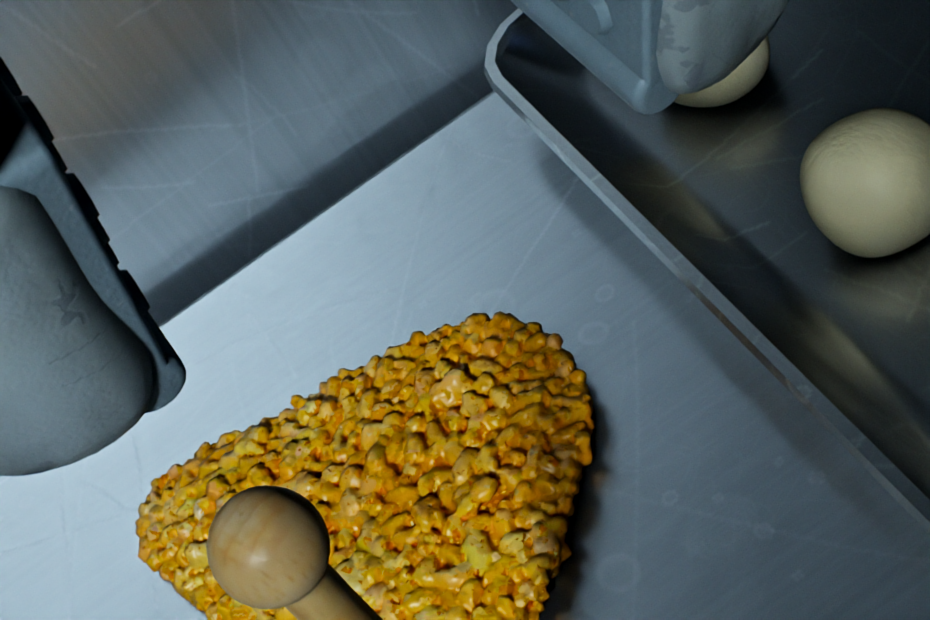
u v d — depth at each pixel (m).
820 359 0.247
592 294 0.290
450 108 0.353
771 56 0.306
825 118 0.288
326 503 0.273
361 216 0.335
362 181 0.354
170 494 0.294
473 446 0.269
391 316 0.310
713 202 0.287
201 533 0.282
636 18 0.087
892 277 0.258
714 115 0.302
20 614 0.301
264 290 0.333
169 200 0.333
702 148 0.297
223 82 0.322
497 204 0.318
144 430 0.320
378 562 0.258
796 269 0.268
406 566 0.256
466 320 0.290
